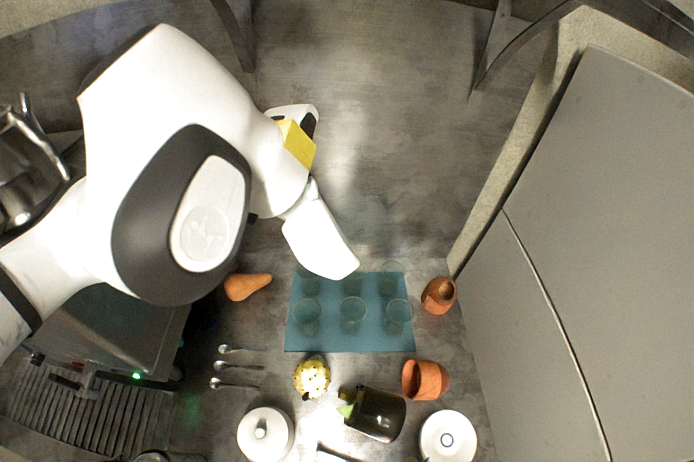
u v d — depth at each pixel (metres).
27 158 0.208
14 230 0.215
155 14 0.308
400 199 0.602
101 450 0.350
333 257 0.272
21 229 0.221
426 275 0.732
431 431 0.453
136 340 0.337
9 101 0.345
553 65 0.388
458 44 0.368
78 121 0.410
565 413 0.355
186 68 0.135
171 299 0.142
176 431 0.421
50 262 0.147
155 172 0.125
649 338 0.243
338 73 0.401
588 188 0.357
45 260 0.144
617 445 0.249
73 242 0.142
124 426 0.403
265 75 0.397
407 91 0.425
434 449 0.432
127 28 0.314
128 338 0.320
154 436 0.404
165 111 0.131
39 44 0.292
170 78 0.129
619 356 0.282
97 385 0.429
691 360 0.186
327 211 0.277
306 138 0.251
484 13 0.332
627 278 0.286
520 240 0.526
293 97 0.426
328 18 0.341
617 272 0.302
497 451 0.512
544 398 0.409
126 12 0.297
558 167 0.420
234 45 0.329
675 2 0.267
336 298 0.658
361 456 0.435
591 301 0.343
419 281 0.717
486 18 0.337
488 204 0.632
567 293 0.392
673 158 0.223
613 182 0.312
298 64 0.387
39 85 0.342
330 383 0.525
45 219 0.149
